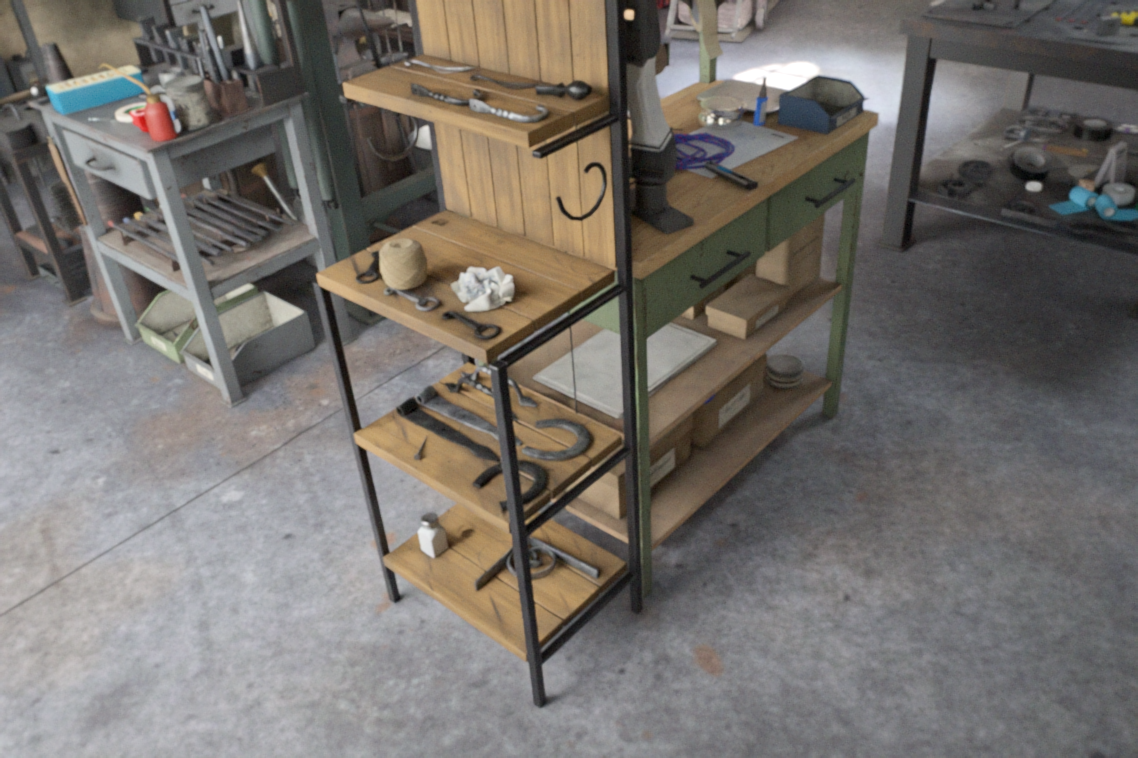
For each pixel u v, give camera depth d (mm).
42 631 2376
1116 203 3398
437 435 2055
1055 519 2473
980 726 2007
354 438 2091
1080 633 2181
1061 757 1939
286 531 2612
